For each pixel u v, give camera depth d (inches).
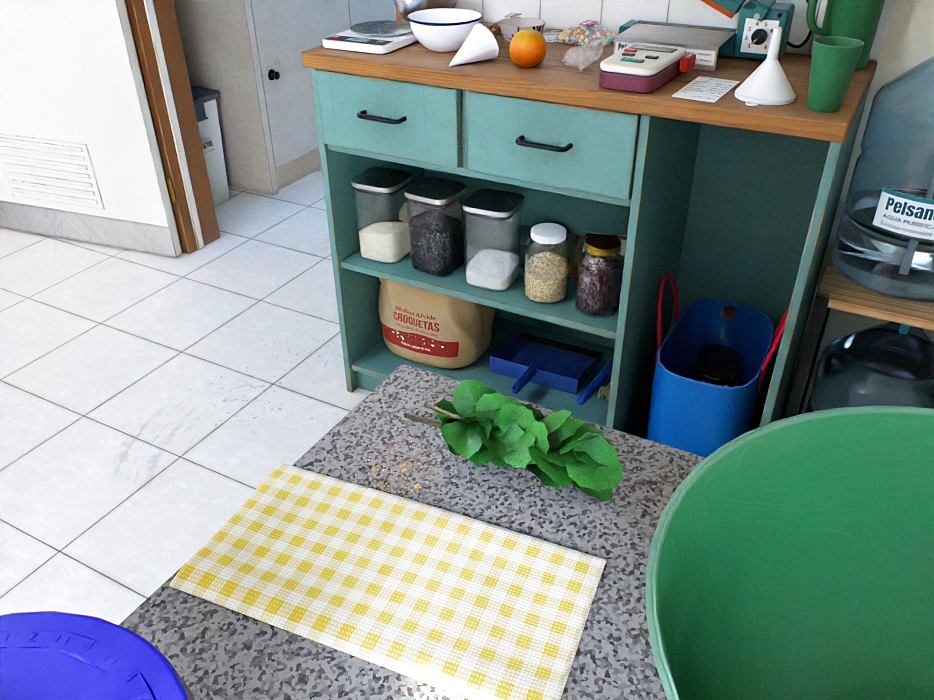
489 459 21.19
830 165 51.12
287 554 19.48
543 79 57.95
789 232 70.96
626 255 61.45
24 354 92.76
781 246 71.94
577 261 72.53
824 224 56.78
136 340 95.10
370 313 84.81
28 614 10.61
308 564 19.21
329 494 21.17
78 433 80.47
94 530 69.26
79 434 80.33
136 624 17.92
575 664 16.97
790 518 16.68
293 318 99.06
